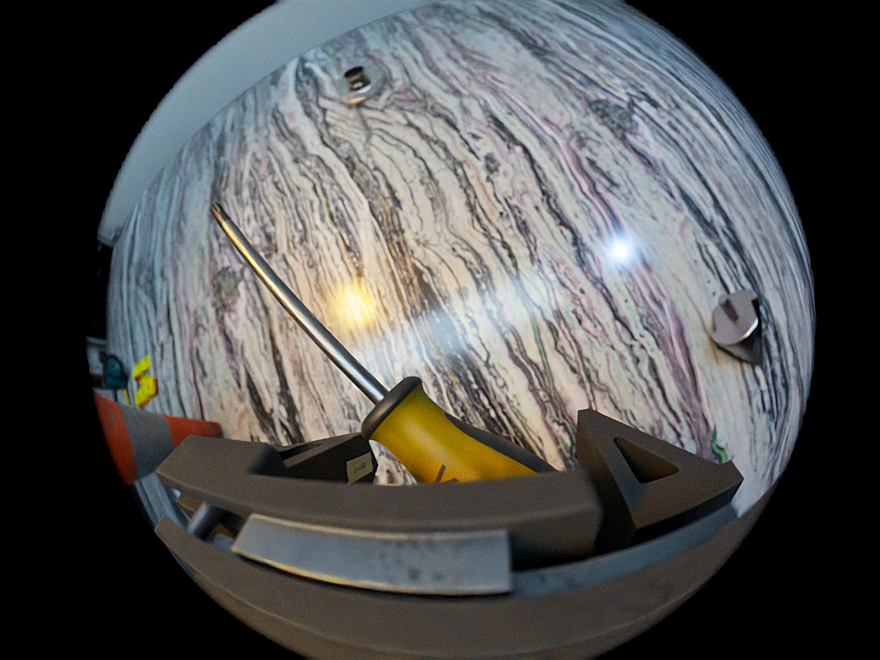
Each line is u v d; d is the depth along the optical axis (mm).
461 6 341
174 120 315
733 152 237
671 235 238
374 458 96
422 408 82
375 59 332
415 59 319
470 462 74
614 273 242
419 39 329
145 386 289
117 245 407
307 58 366
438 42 322
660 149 252
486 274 258
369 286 271
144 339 322
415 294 264
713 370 214
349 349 265
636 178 251
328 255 283
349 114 315
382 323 264
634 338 231
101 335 1743
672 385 219
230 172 336
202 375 288
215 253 313
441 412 85
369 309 268
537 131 274
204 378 287
